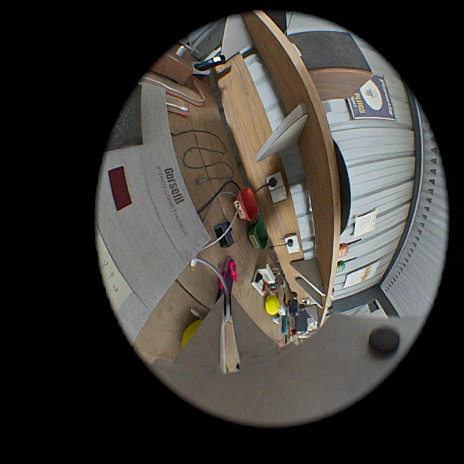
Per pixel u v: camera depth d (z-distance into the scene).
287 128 0.169
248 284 0.308
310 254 0.665
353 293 0.875
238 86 0.236
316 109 0.095
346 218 0.141
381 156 0.283
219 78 0.203
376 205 0.396
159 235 0.059
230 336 0.155
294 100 0.149
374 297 0.627
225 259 0.242
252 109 0.293
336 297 0.945
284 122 0.165
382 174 0.308
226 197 0.304
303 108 0.116
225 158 0.326
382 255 0.532
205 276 0.167
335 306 0.898
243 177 0.513
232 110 0.299
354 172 0.371
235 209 0.328
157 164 0.056
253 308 0.288
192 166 0.179
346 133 0.300
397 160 0.219
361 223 0.453
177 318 0.073
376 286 0.706
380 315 0.550
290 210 0.473
